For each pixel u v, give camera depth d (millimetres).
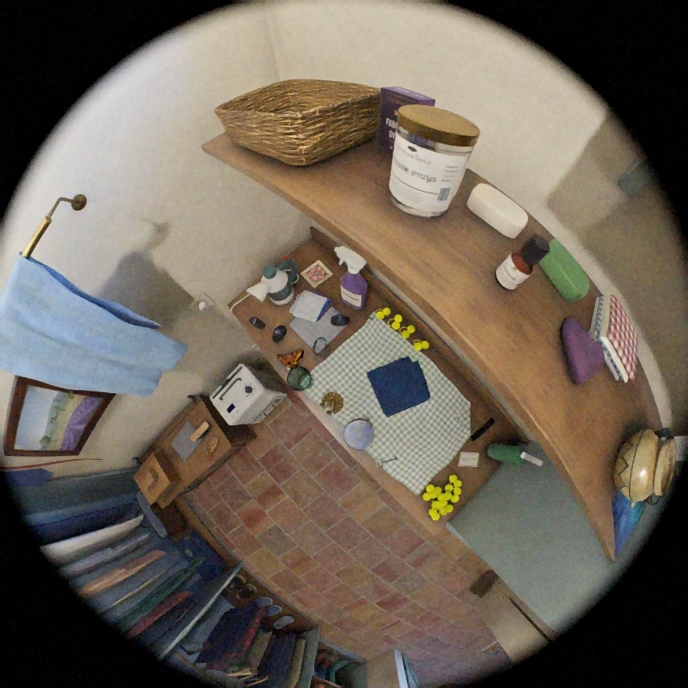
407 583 1211
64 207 195
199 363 1094
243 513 1447
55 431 406
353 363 830
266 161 297
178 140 314
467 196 255
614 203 114
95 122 122
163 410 1097
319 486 1499
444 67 143
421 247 231
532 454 581
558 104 83
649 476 73
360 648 955
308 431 1610
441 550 1284
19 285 111
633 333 155
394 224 242
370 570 1277
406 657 816
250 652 580
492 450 673
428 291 217
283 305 906
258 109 303
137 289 539
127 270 468
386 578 1243
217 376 1333
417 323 802
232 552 1337
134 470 1156
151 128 239
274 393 1402
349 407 791
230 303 925
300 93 294
